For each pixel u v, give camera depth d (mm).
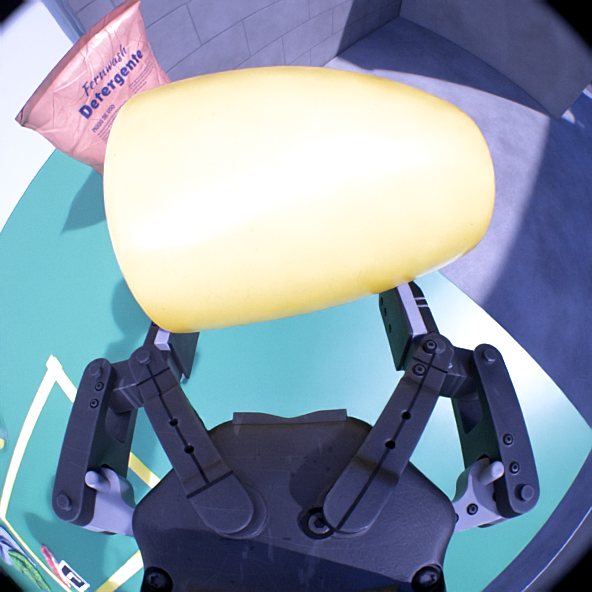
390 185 66
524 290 1141
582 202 1176
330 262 74
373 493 55
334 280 79
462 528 55
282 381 396
